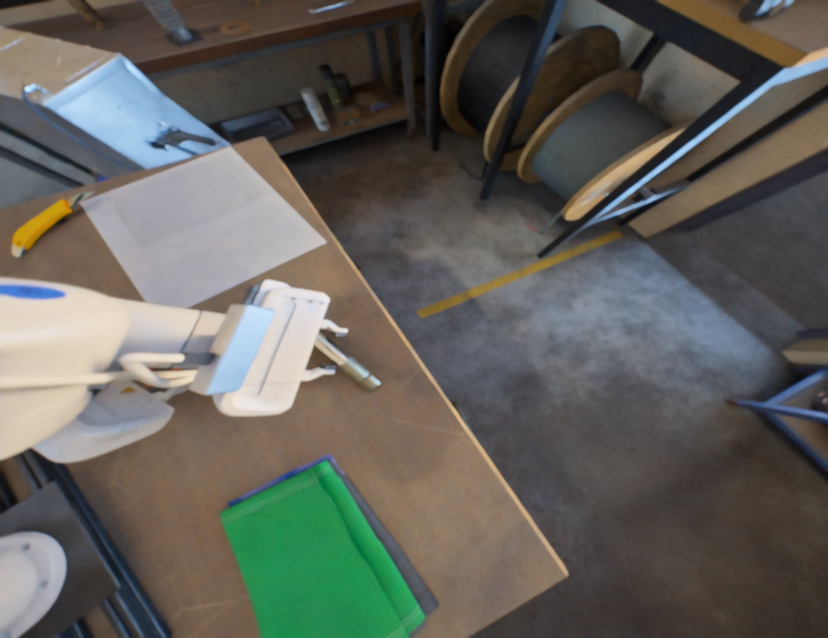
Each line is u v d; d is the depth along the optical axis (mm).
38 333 109
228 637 262
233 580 278
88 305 131
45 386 116
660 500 929
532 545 289
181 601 272
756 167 851
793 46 377
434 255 1282
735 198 1044
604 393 1056
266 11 889
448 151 1529
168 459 317
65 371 126
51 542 266
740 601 835
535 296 1206
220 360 175
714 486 944
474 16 894
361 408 338
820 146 725
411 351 364
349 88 1358
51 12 872
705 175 948
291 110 1342
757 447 989
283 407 273
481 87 1018
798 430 897
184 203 454
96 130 545
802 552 879
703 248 1299
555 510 918
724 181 937
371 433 328
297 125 1327
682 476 955
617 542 887
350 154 1519
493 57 949
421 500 303
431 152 1526
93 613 268
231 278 403
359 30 950
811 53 372
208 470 313
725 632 809
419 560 284
